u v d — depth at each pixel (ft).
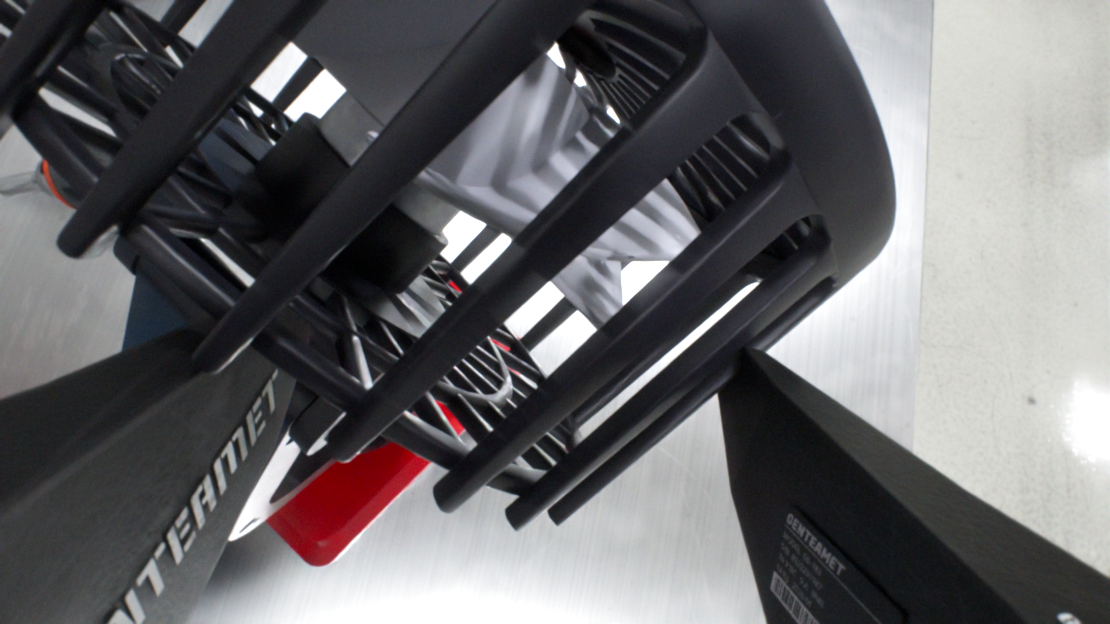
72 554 0.170
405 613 0.856
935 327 4.593
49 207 0.894
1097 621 0.171
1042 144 5.209
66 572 0.169
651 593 0.920
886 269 1.125
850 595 0.229
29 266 0.871
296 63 1.014
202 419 0.222
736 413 0.319
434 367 0.219
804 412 0.263
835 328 1.078
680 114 0.203
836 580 0.236
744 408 0.311
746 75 0.203
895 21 1.269
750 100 0.207
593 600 0.903
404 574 0.867
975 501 0.220
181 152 0.194
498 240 1.005
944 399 4.466
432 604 0.864
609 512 0.937
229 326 0.202
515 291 0.215
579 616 0.895
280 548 0.847
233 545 0.837
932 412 4.424
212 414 0.228
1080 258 4.998
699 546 0.949
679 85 0.200
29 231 0.882
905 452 0.245
